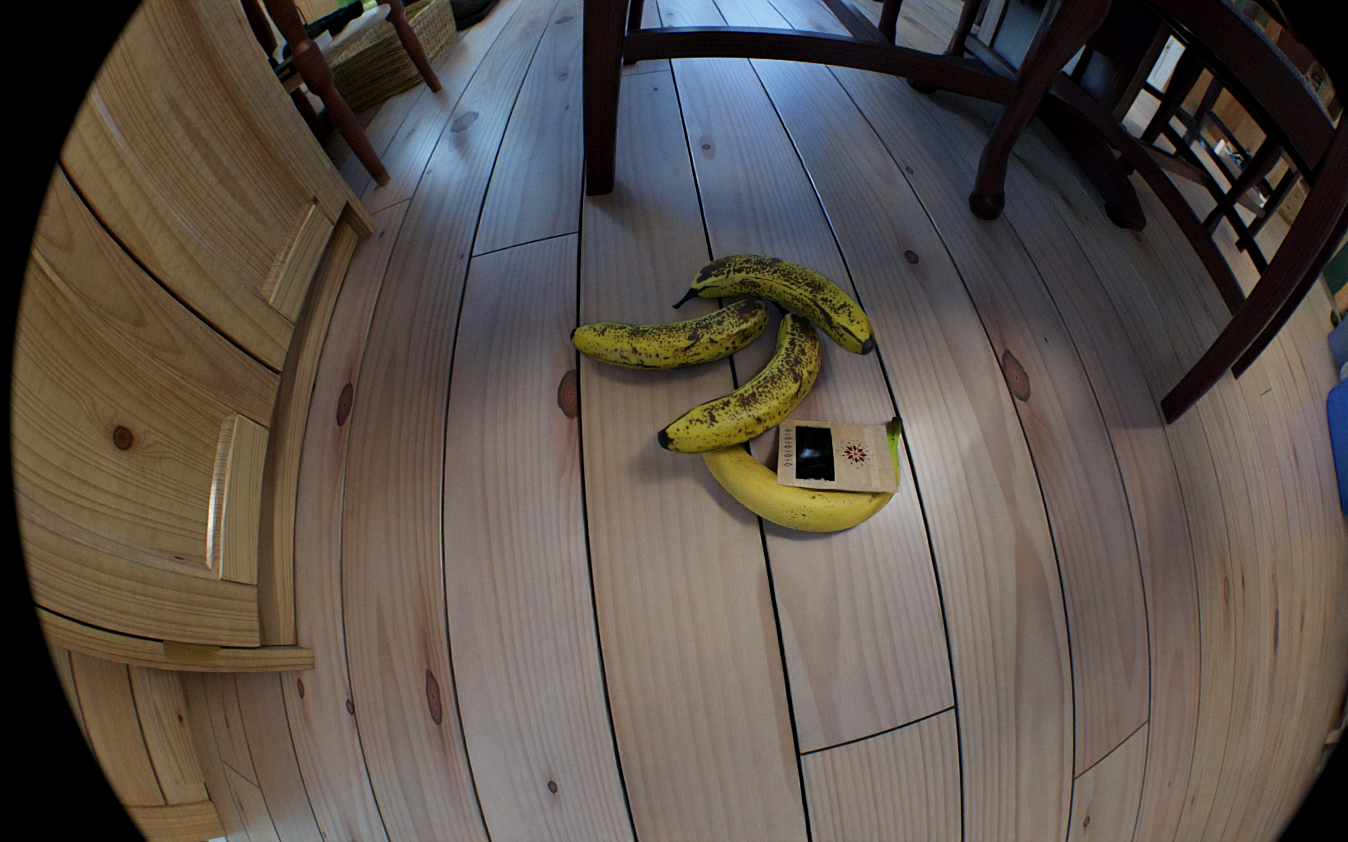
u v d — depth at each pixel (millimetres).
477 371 370
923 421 349
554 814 234
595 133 371
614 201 444
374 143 558
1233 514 291
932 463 335
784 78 556
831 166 467
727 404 297
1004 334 382
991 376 364
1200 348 388
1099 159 441
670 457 340
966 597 295
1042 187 482
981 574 301
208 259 175
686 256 412
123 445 91
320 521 315
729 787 248
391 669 270
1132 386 362
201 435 183
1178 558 284
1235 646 221
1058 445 338
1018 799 220
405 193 481
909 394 358
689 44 295
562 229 431
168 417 145
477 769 244
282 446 306
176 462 151
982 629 284
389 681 266
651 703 273
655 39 288
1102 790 202
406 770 235
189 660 112
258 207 235
